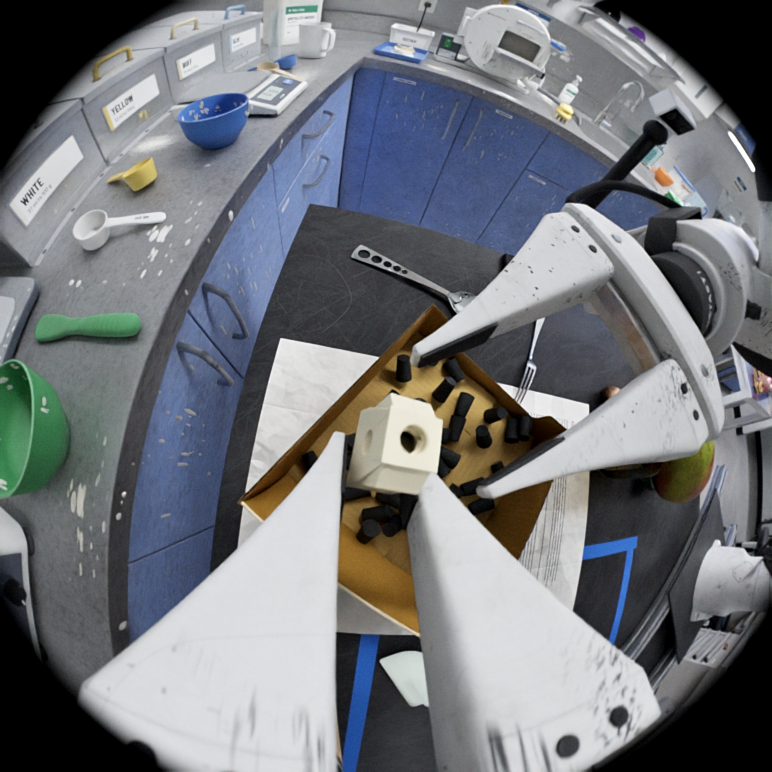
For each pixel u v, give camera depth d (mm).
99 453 191
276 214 528
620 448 76
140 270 244
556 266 96
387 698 215
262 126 346
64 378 195
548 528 305
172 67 257
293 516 58
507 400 314
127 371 217
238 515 249
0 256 159
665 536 342
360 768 167
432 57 655
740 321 81
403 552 264
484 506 277
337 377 306
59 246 224
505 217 1138
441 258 380
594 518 322
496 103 640
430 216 1226
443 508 70
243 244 426
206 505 470
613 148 901
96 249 237
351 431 288
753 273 81
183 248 262
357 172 1039
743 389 843
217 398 473
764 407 854
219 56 349
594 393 376
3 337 157
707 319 89
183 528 375
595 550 309
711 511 343
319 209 366
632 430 77
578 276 95
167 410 312
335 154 836
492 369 347
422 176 1021
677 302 91
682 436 74
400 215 1248
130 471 214
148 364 229
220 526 241
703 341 86
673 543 343
